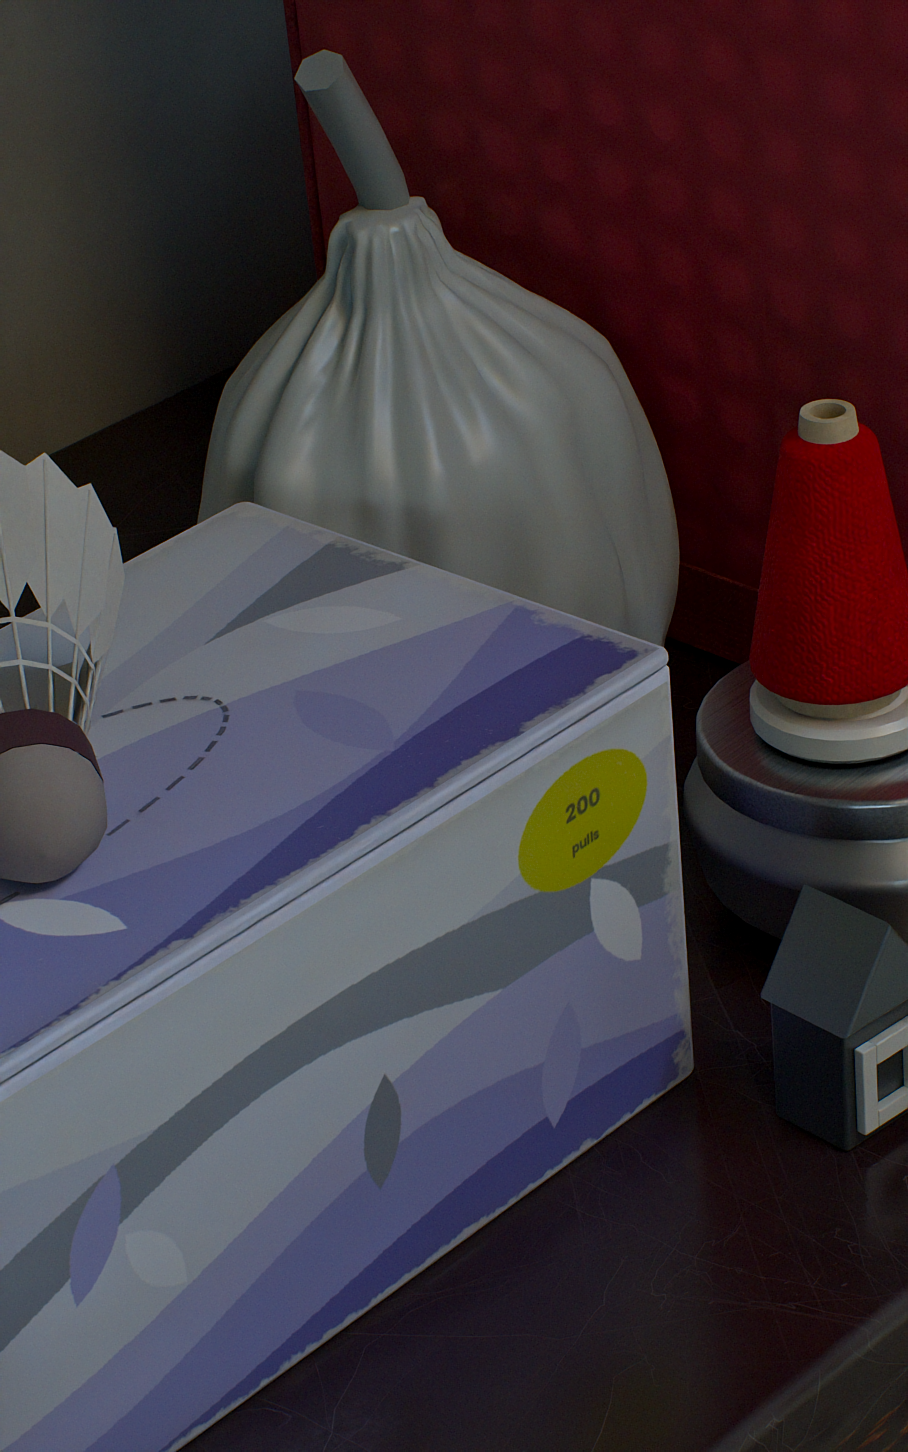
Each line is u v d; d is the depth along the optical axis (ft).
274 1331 2.403
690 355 3.046
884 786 2.686
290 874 2.309
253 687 2.511
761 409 3.015
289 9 3.221
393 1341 2.447
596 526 2.880
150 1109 2.258
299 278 3.864
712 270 2.989
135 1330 2.303
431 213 2.863
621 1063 2.600
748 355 3.000
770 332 2.973
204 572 2.658
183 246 3.735
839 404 2.653
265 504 2.784
